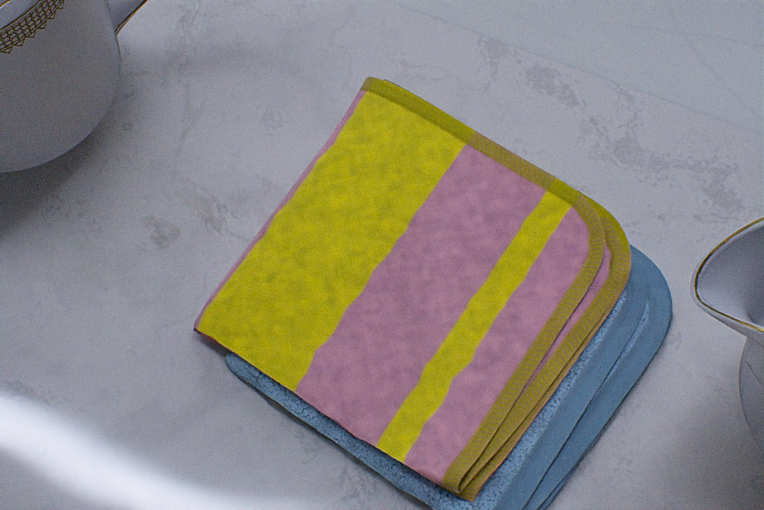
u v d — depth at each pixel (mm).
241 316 392
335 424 383
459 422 378
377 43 440
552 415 382
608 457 385
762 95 430
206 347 401
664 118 426
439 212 403
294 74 436
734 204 414
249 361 387
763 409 356
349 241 400
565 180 419
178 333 403
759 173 418
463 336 388
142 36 443
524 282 394
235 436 390
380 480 384
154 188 422
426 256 398
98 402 395
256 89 434
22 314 406
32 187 423
